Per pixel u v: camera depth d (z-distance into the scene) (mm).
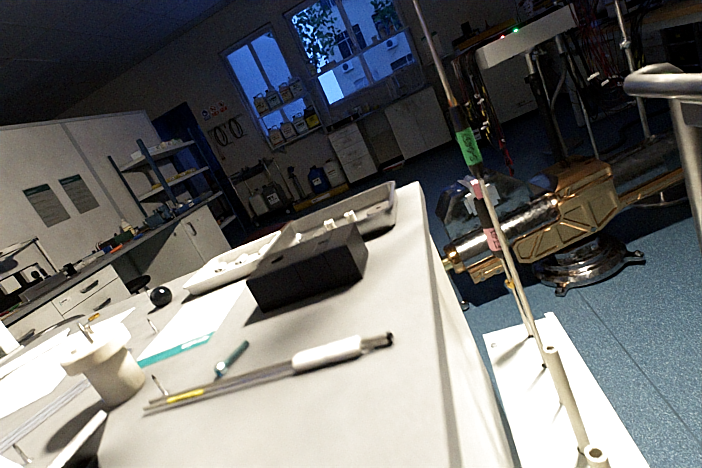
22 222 2774
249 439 224
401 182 4578
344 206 580
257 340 338
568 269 1590
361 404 209
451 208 1557
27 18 3591
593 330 1339
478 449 291
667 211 1764
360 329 279
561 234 1572
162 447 256
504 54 2018
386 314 281
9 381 587
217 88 5915
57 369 529
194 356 367
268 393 257
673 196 1799
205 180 9873
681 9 1680
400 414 191
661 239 1609
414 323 255
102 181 3547
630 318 1315
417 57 5231
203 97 6002
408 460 166
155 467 240
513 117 4655
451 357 331
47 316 2009
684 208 1728
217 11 5504
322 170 5788
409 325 256
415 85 5420
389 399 203
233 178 5906
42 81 5015
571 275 1567
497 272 1627
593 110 2463
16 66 4303
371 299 312
